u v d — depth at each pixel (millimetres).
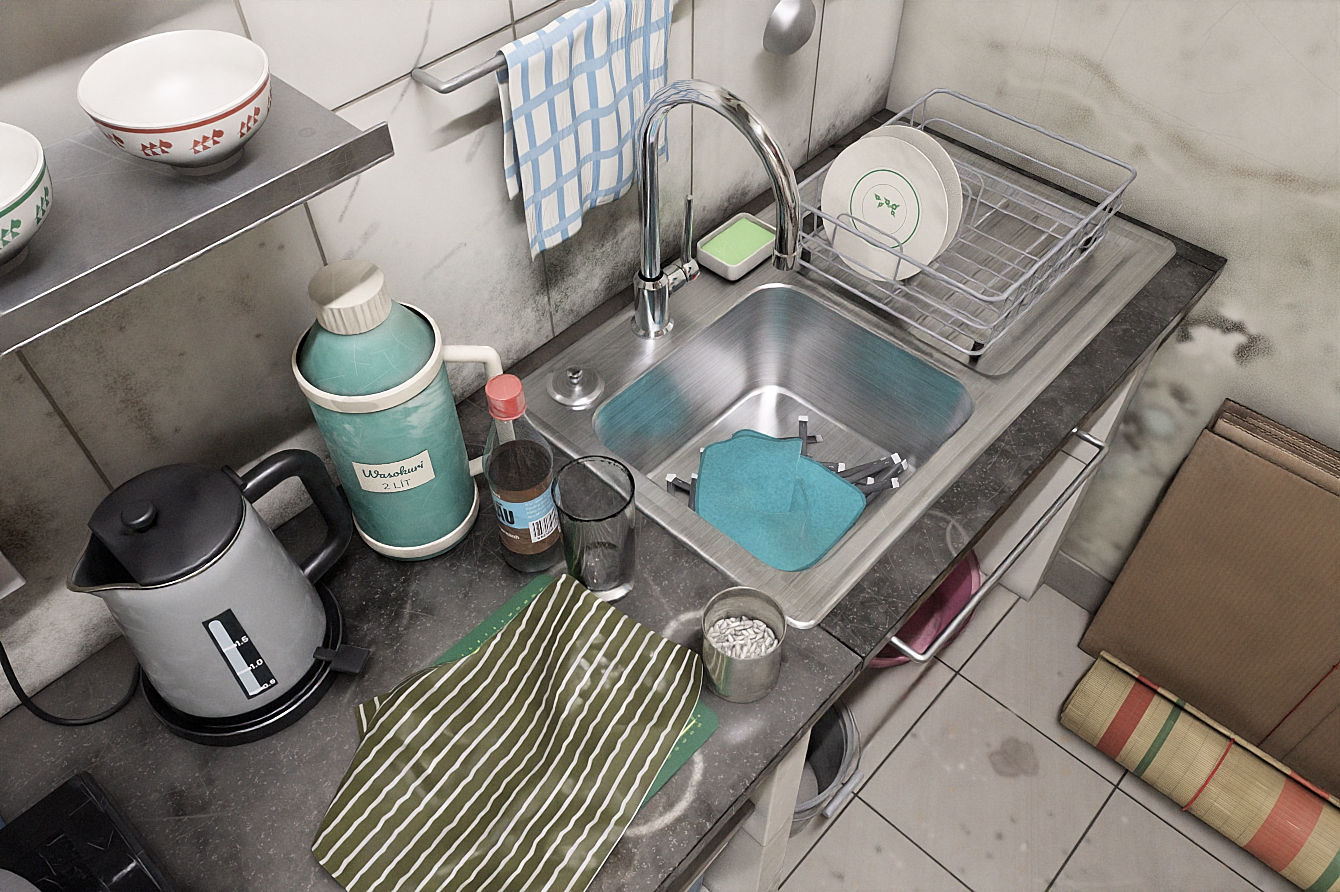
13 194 583
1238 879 1623
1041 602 1949
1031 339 1268
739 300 1312
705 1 1154
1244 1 1179
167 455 931
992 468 1131
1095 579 1870
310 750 926
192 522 814
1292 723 1638
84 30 700
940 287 1332
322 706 953
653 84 1085
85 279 598
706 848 1162
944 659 1872
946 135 1551
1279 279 1331
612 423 1228
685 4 1132
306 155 710
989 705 1814
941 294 1323
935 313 1300
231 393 948
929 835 1668
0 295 617
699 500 1294
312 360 880
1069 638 1899
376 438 908
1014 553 1114
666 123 1139
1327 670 1531
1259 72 1210
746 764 913
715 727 933
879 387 1315
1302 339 1356
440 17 904
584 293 1269
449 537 1043
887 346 1268
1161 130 1327
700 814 885
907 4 1478
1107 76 1336
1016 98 1442
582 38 978
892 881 1622
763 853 1280
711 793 897
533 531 996
